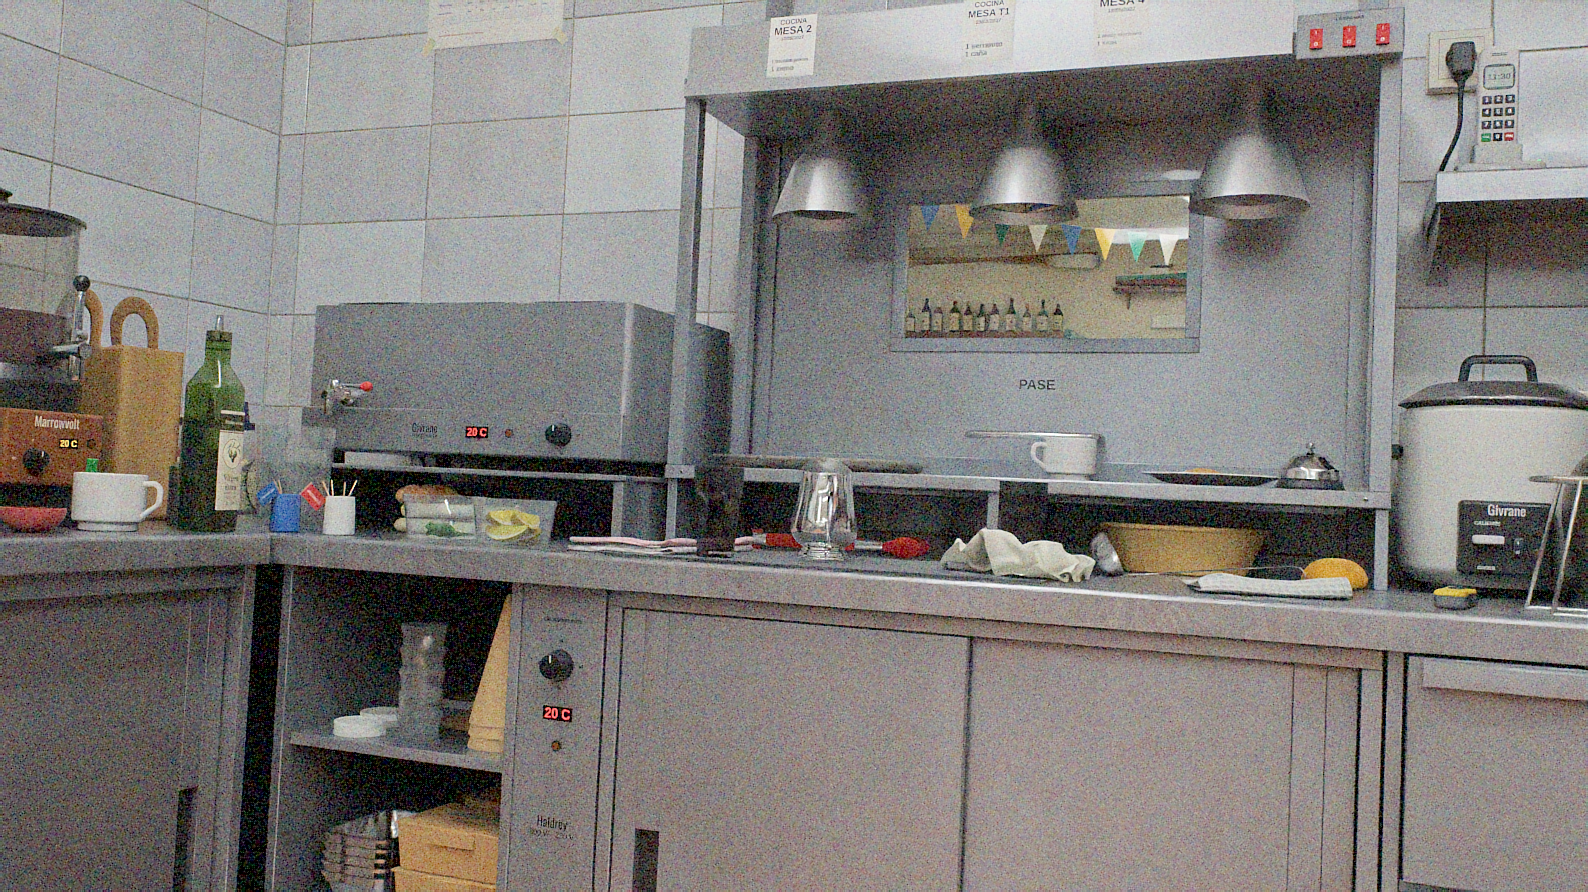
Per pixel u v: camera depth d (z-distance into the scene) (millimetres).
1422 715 1301
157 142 2402
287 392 2638
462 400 2032
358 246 2596
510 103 2488
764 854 1562
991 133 2123
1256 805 1393
